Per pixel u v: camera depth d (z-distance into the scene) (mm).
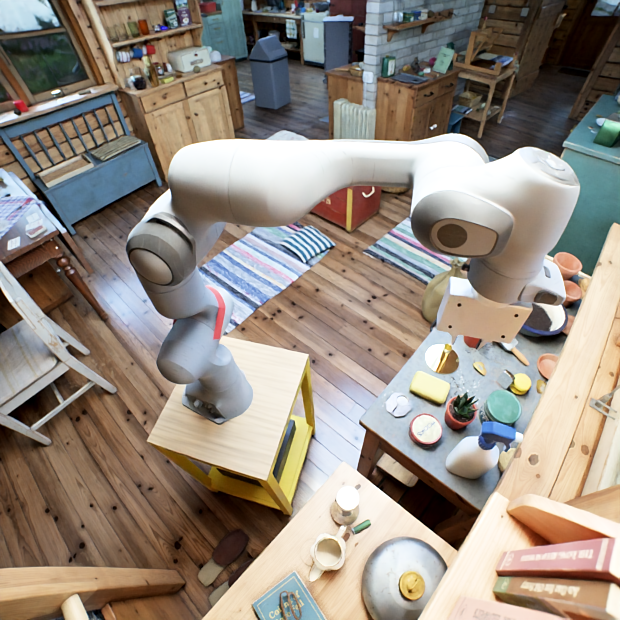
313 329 2070
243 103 4608
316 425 1698
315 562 677
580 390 786
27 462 1573
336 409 1750
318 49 5467
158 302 628
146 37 2532
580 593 210
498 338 517
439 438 817
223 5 5458
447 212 348
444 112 3199
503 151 3537
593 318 926
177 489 1505
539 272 397
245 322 2118
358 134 2972
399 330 2047
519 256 372
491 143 3659
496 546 349
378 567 680
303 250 2395
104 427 1697
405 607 625
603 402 733
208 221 459
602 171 1205
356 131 2993
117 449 1623
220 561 1270
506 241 358
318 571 707
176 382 717
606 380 799
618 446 640
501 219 339
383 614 626
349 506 675
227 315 808
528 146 3634
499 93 4633
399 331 2043
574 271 1083
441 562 683
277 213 413
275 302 2212
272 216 416
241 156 390
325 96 4686
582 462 678
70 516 1419
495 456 675
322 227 2686
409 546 704
